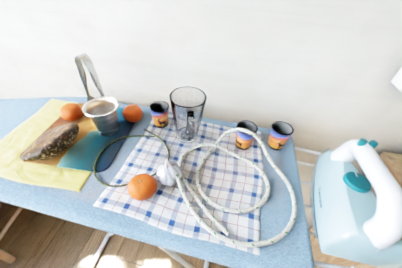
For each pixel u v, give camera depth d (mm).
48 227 1154
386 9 360
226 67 502
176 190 398
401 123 490
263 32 431
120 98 658
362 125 518
